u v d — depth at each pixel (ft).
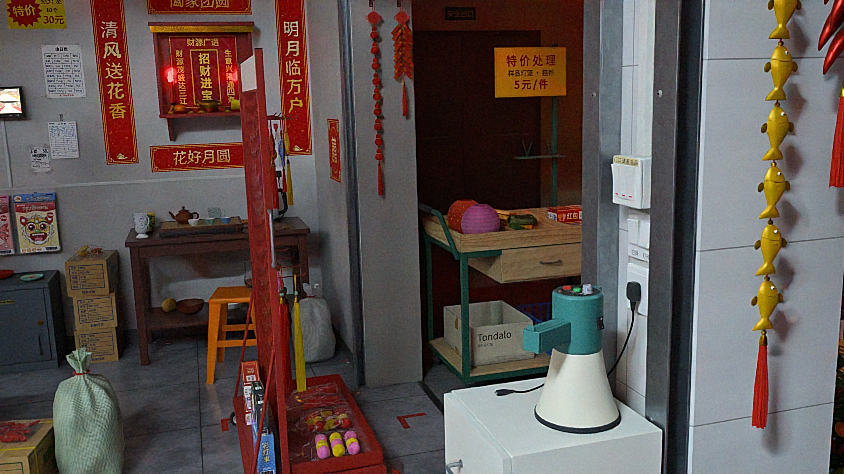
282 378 8.611
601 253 4.727
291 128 15.901
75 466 9.452
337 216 14.122
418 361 12.961
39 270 14.958
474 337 12.217
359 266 12.446
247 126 10.425
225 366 14.045
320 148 15.350
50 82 14.463
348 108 12.103
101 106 14.787
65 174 14.808
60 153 14.657
